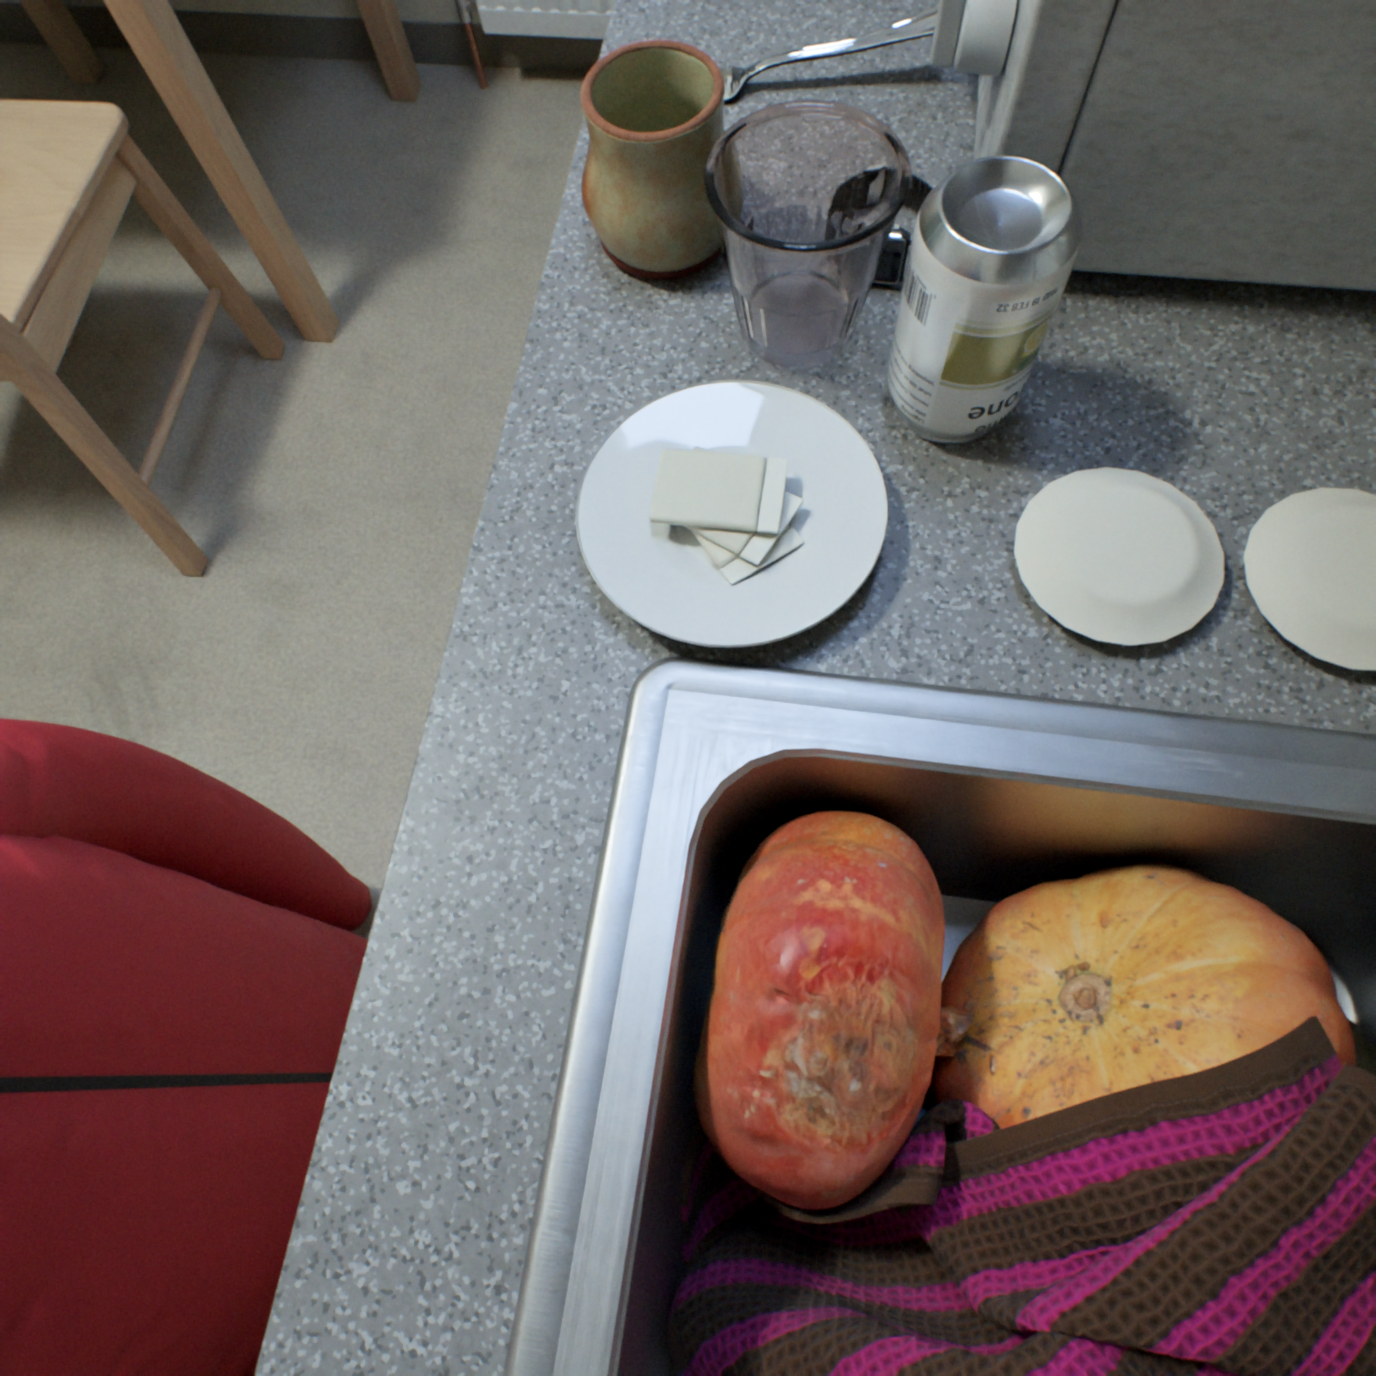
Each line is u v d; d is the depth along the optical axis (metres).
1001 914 0.480
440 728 0.434
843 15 0.586
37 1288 0.489
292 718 1.439
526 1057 0.381
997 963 0.462
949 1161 0.423
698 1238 0.502
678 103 0.490
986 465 0.467
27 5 1.828
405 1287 0.355
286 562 1.537
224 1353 0.661
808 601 0.429
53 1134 0.517
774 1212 0.499
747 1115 0.382
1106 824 0.441
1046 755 0.411
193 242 1.430
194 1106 0.643
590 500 0.452
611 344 0.506
